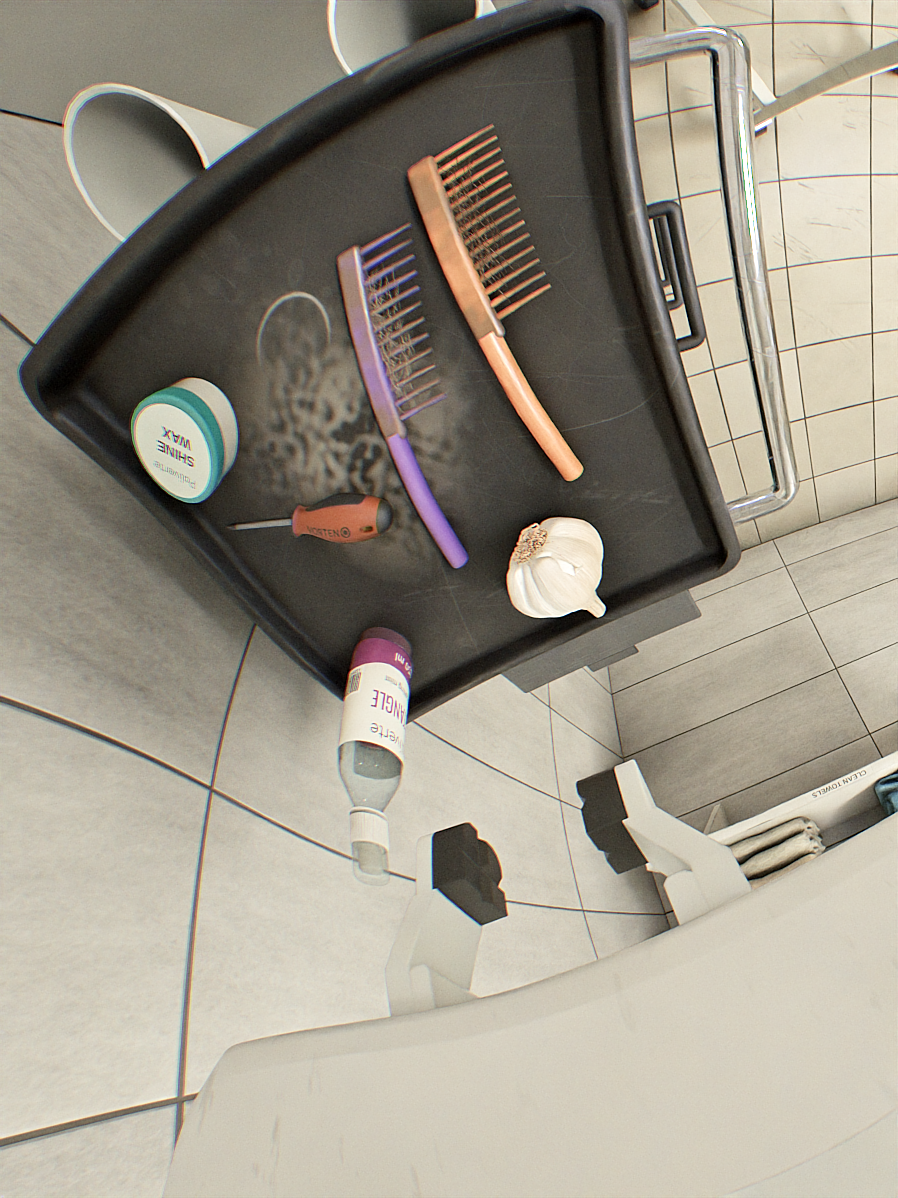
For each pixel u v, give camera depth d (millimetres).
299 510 86
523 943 361
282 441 61
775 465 263
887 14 289
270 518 73
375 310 68
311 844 123
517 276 113
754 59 332
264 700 110
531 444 179
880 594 1277
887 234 793
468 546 193
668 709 1063
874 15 288
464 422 146
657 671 1123
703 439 219
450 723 417
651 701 1073
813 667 1142
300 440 72
